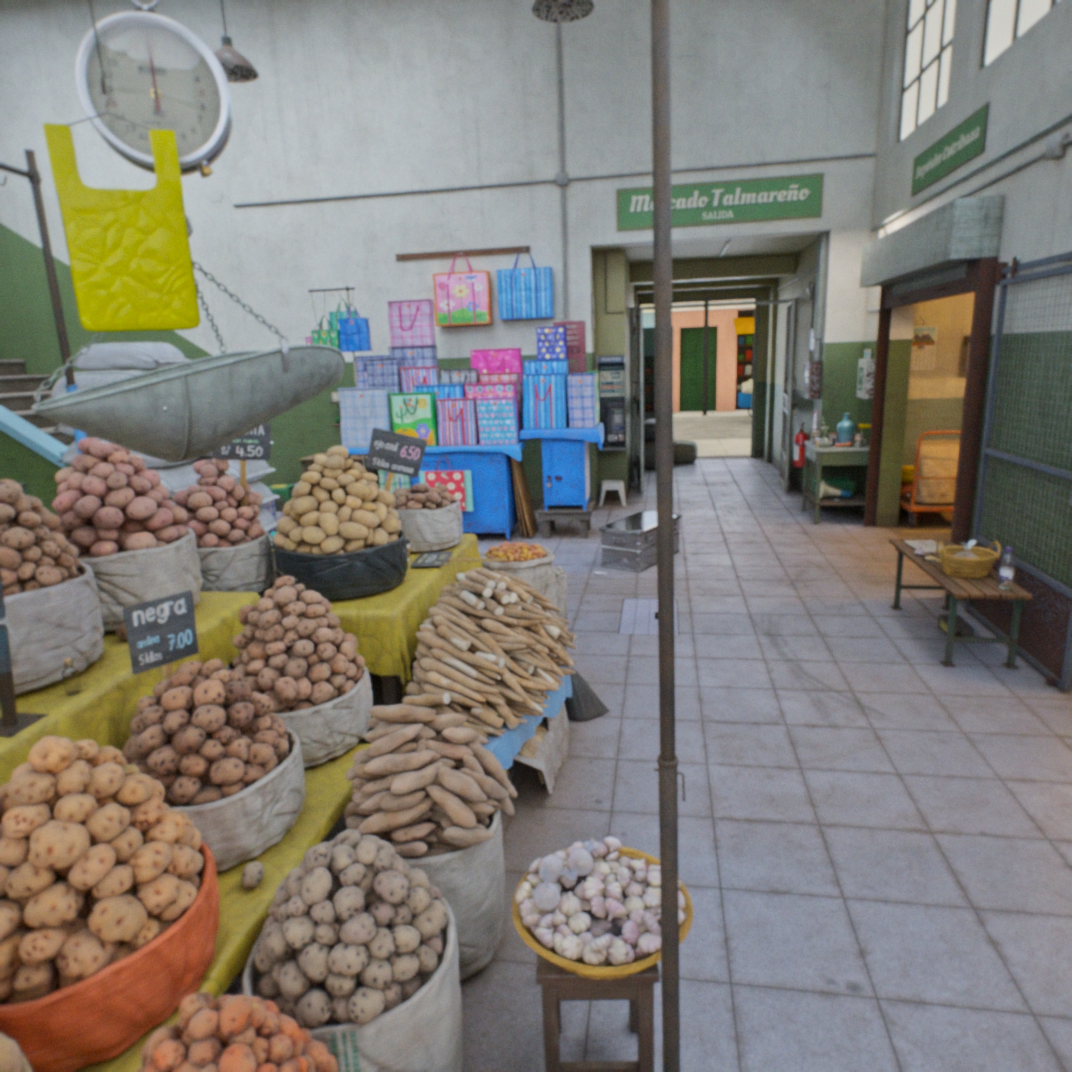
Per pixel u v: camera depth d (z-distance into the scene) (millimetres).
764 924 2390
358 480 3355
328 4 7936
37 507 2195
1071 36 3932
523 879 1883
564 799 3099
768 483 10074
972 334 4896
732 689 4037
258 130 8364
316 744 2449
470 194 8164
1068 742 3389
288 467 9287
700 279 9964
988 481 4891
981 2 5148
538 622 3066
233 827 1958
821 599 5407
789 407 9065
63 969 1410
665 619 1392
